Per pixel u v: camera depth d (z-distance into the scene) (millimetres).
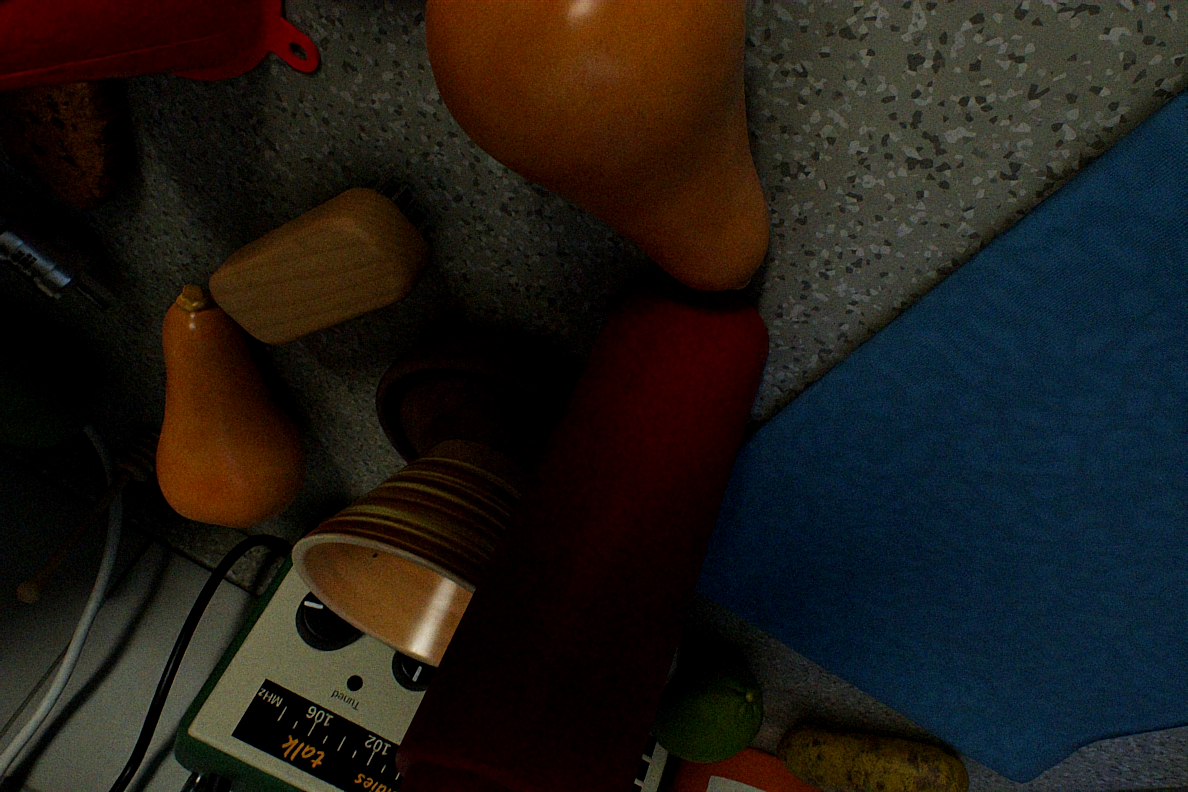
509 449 336
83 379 476
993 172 224
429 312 348
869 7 204
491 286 323
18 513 547
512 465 335
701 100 183
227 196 337
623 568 220
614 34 165
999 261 237
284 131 300
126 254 391
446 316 346
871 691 418
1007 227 234
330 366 403
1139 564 308
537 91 171
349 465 472
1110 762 432
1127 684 362
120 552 566
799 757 497
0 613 523
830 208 249
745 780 564
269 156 312
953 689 410
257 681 448
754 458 339
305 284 302
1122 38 191
